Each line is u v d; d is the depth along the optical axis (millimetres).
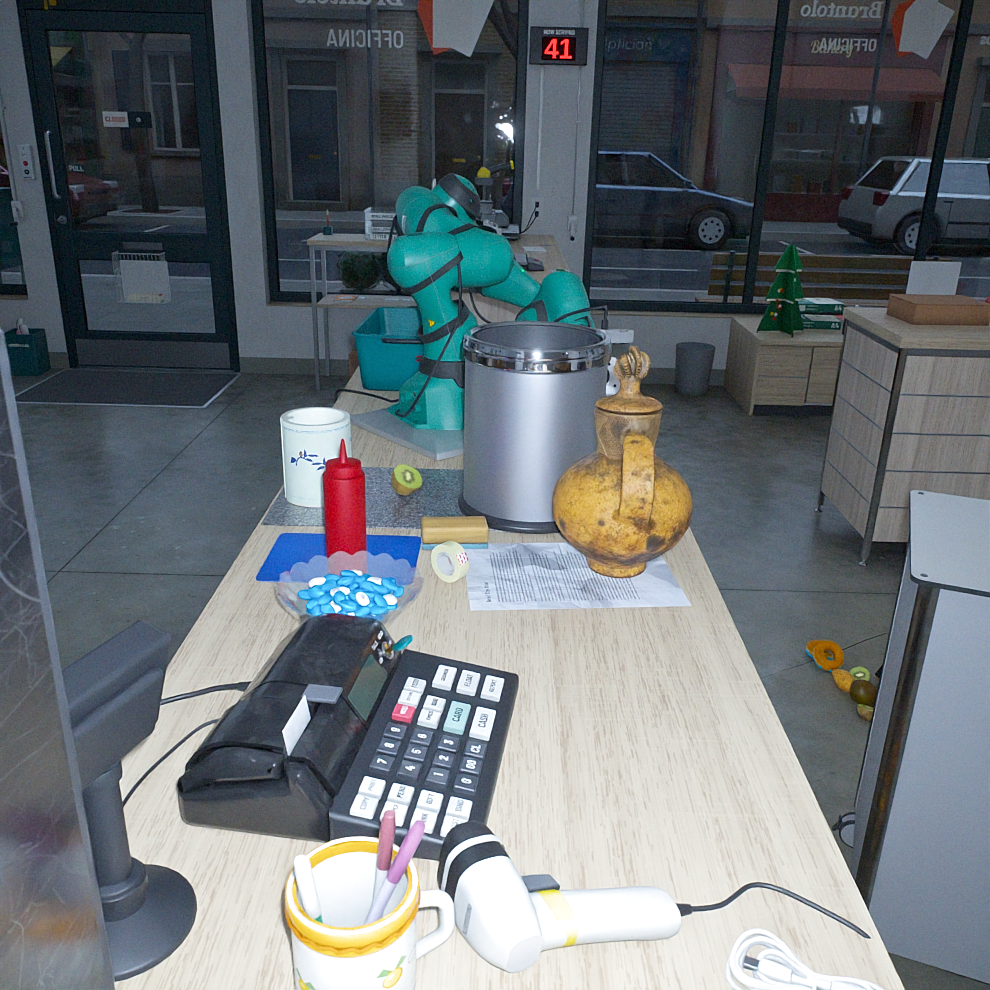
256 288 5974
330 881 675
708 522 3961
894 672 1750
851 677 2754
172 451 4657
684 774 910
